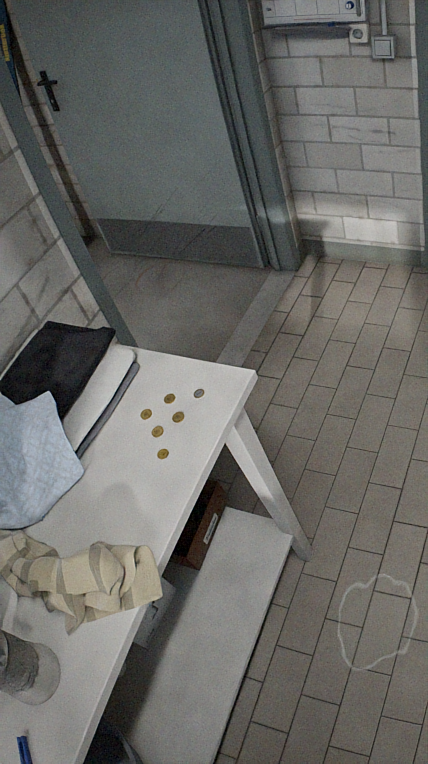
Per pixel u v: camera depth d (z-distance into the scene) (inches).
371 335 89.31
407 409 78.91
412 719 49.94
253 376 40.21
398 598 59.80
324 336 89.46
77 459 33.07
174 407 37.98
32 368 37.73
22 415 33.05
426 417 77.84
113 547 29.14
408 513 67.55
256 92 75.55
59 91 79.99
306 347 87.87
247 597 51.69
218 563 54.26
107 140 86.38
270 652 55.07
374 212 94.03
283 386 82.39
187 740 40.89
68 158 91.08
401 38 70.60
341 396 80.84
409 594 60.12
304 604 59.27
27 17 69.57
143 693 43.75
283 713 50.18
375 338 88.82
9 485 31.01
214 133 81.71
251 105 77.33
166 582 49.81
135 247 105.38
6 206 38.11
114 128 84.19
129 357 39.31
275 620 57.80
